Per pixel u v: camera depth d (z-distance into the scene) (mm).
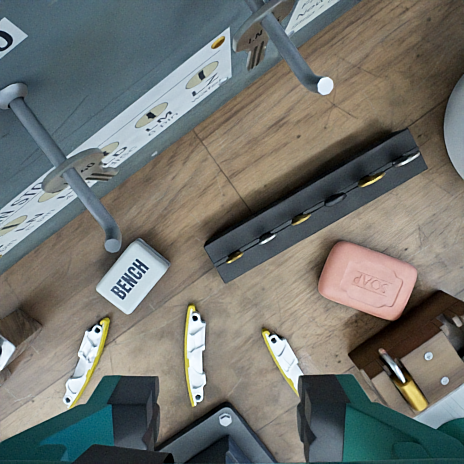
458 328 394
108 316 435
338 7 348
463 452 71
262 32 134
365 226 421
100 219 130
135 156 343
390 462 59
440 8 393
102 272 429
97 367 442
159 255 418
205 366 442
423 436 76
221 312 434
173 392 446
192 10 163
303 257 426
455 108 384
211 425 438
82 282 430
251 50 147
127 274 398
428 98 404
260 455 443
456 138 385
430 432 78
